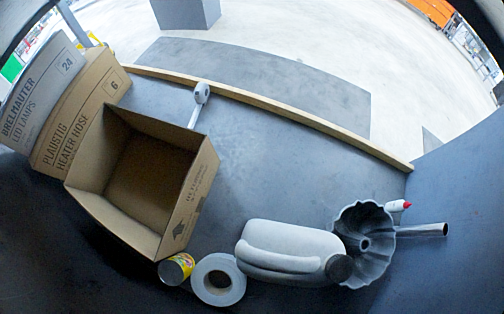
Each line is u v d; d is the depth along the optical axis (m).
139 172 0.552
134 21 1.353
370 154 0.567
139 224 0.469
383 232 0.430
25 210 0.196
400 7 1.886
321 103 0.887
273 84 0.930
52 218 0.288
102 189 0.515
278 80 0.940
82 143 0.387
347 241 0.430
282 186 0.537
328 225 0.437
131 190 0.531
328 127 0.560
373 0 1.710
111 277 0.284
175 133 0.447
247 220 0.505
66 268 0.191
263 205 0.519
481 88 1.309
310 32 1.137
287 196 0.526
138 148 0.583
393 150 0.799
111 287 0.250
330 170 0.550
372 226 0.467
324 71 0.973
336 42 1.104
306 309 0.402
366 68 1.012
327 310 0.394
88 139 0.407
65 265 0.196
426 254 0.288
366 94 0.919
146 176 0.547
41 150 0.336
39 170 0.337
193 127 0.609
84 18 1.910
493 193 0.112
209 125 0.611
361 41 1.140
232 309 0.410
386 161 0.552
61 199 0.420
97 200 0.435
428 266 0.257
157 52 1.075
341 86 0.933
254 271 0.247
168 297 0.346
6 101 0.178
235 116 0.621
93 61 0.443
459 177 0.257
